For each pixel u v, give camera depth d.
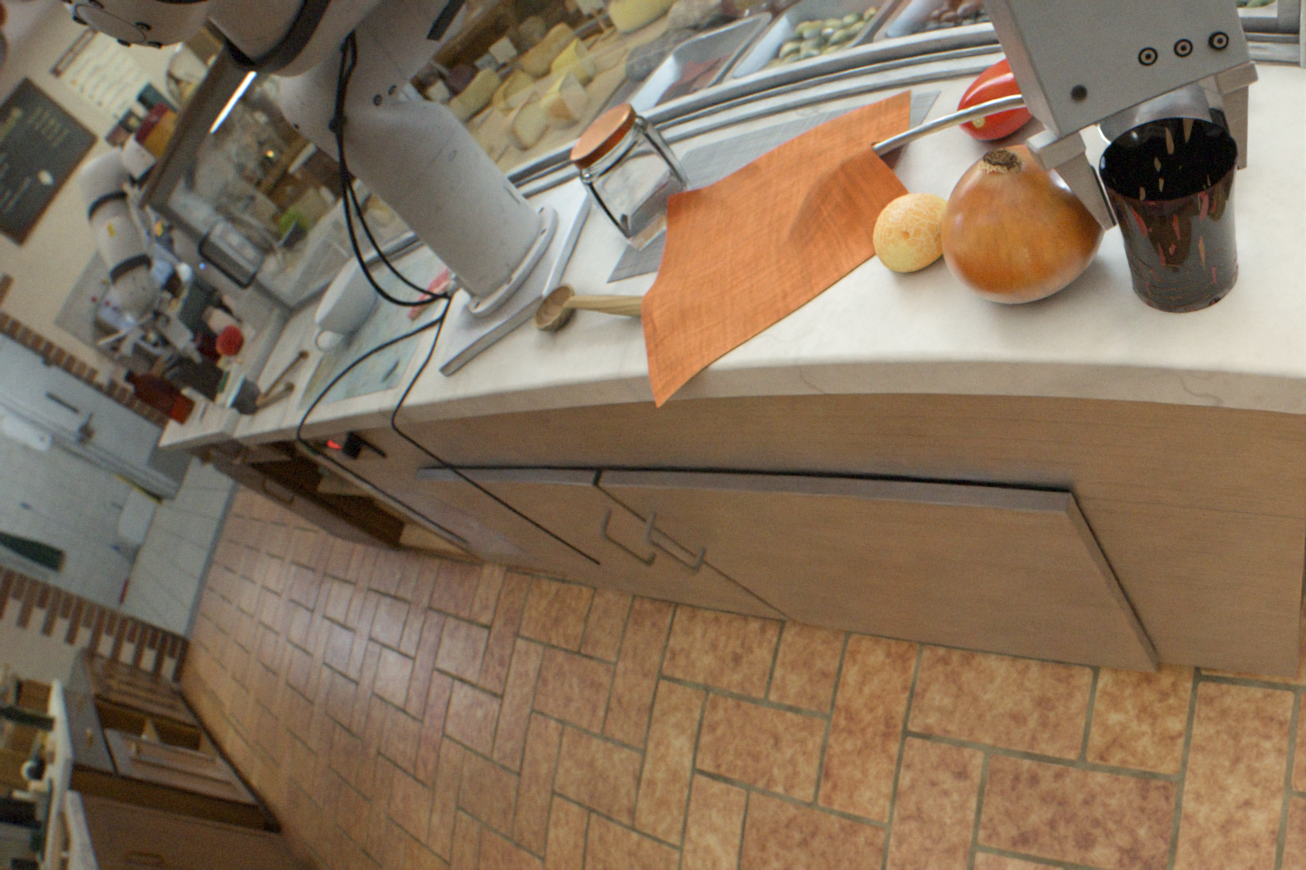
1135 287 0.381
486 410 0.435
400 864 1.086
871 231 0.406
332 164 0.564
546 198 0.466
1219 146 0.328
